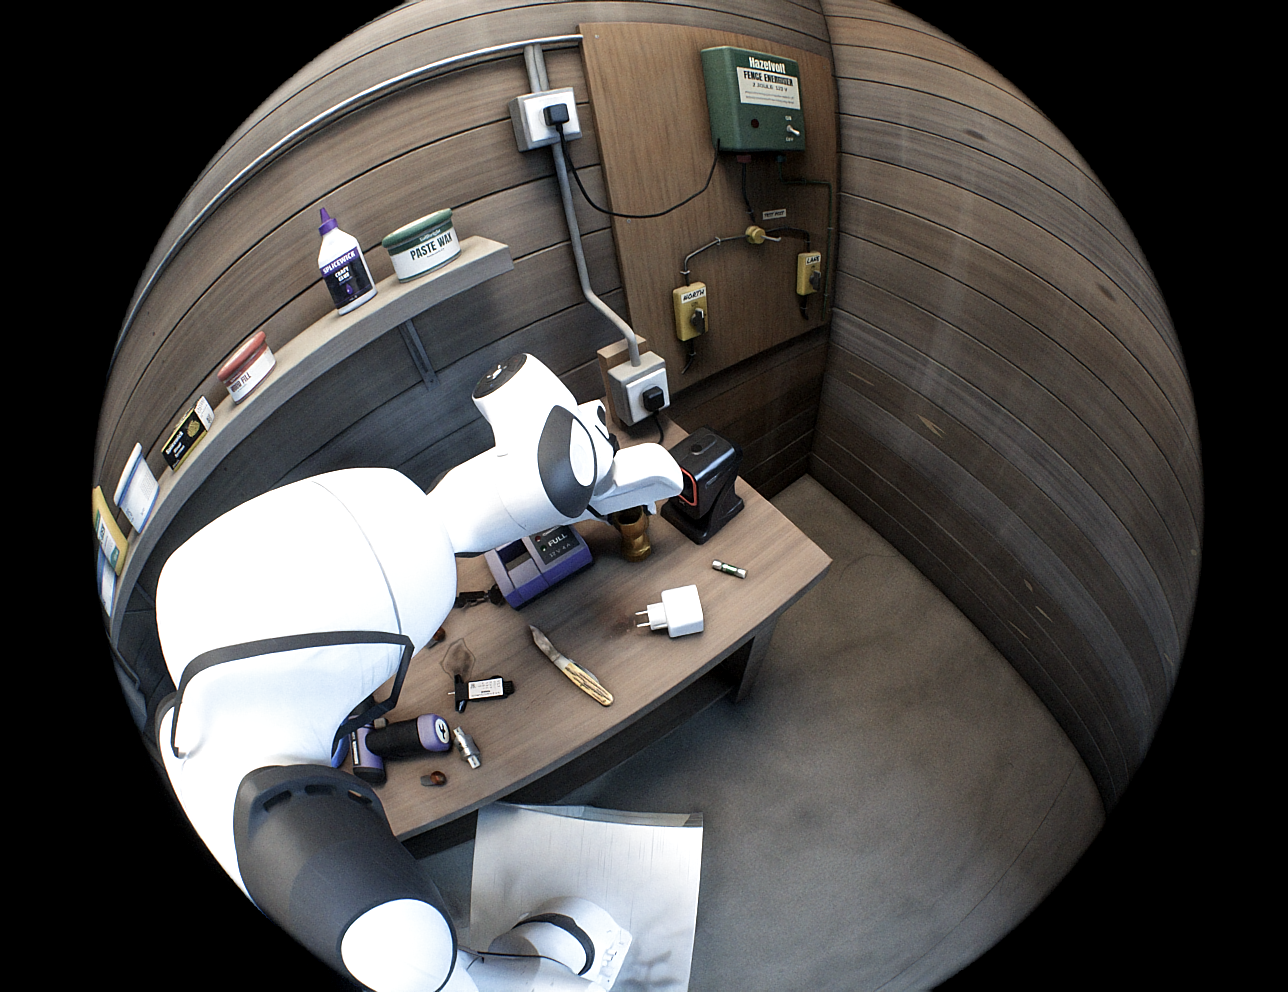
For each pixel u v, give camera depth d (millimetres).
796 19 407
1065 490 754
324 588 123
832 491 1797
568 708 549
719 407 1249
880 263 988
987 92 249
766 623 624
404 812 444
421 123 376
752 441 1469
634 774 1209
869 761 1102
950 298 851
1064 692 874
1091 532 690
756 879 918
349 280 416
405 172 428
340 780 93
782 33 452
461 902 885
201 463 330
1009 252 595
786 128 605
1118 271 278
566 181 579
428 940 63
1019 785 829
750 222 843
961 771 972
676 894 455
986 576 1172
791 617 1489
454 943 79
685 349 1005
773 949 715
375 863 74
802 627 1457
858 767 1099
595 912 426
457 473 399
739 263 913
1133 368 379
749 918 822
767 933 768
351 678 130
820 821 1009
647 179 653
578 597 660
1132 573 534
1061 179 276
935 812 908
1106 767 524
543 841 529
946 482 1198
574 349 856
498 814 561
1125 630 567
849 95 630
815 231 962
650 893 460
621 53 416
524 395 382
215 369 392
